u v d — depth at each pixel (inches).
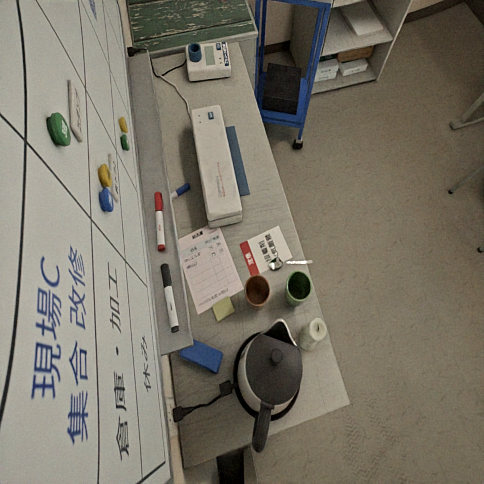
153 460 18.72
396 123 89.39
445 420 61.24
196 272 34.92
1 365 8.34
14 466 8.49
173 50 49.79
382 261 73.30
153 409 20.73
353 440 59.40
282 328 25.18
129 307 19.80
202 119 39.36
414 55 100.18
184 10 53.29
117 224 20.70
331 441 59.25
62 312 11.49
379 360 64.95
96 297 14.88
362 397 62.23
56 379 10.36
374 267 72.69
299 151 84.93
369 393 62.54
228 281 34.60
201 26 51.83
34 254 10.45
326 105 91.41
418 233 76.27
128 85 35.52
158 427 21.09
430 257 73.94
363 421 60.64
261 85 81.95
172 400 28.24
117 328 16.91
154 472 18.52
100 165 19.51
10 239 9.46
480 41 101.68
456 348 66.25
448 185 81.75
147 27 51.44
